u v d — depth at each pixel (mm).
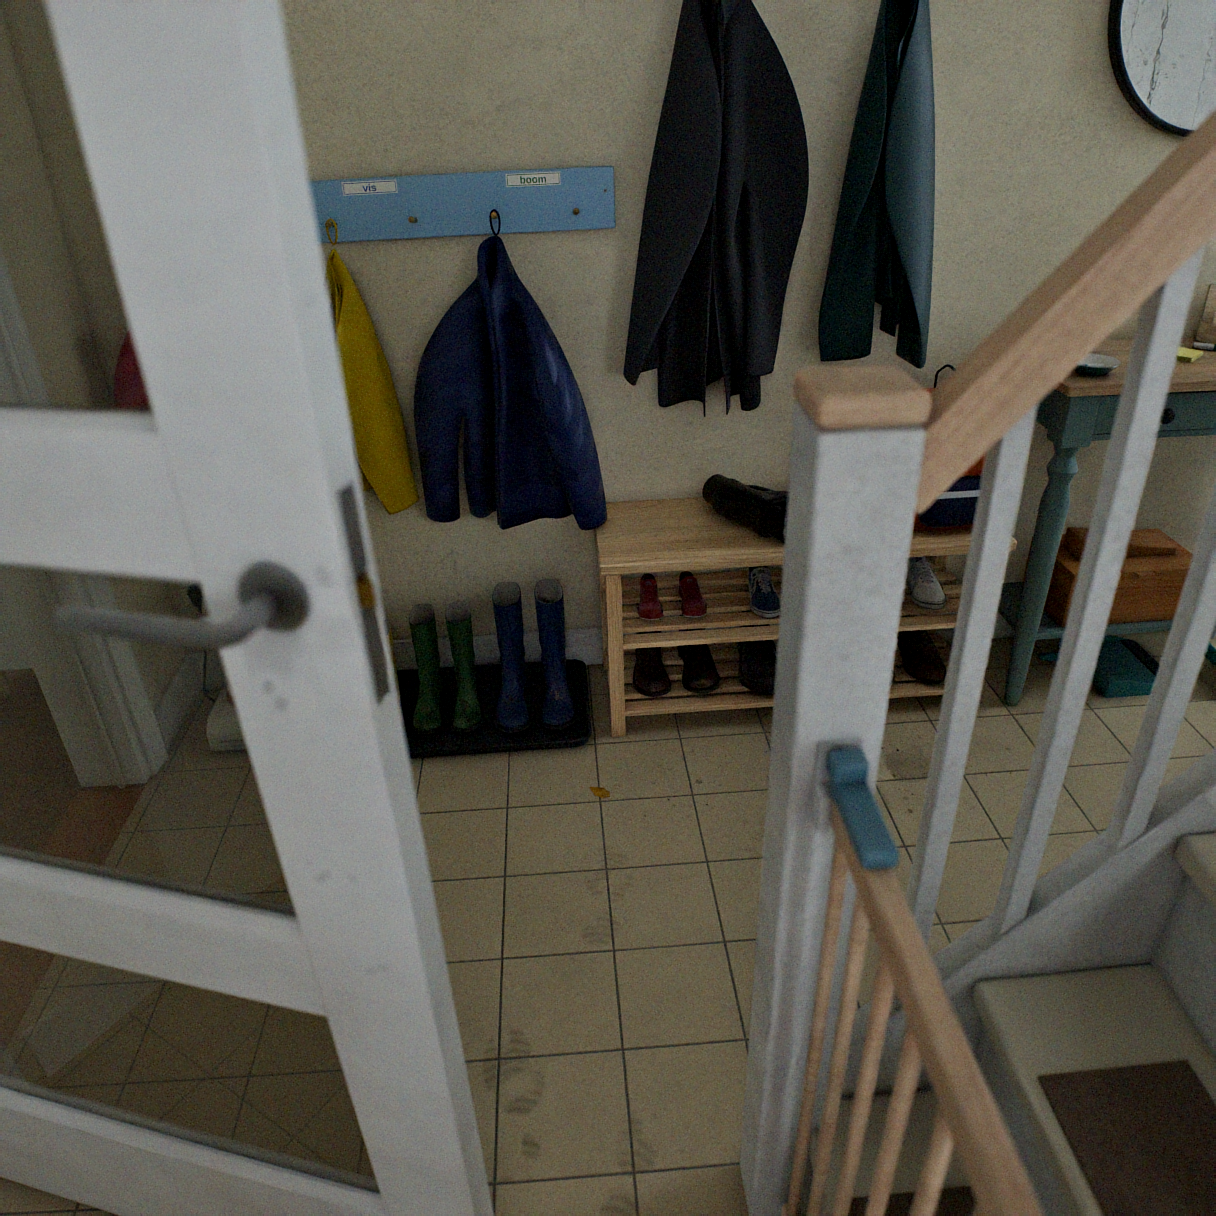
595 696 2355
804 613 778
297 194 515
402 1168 992
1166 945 1072
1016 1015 1049
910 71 1734
